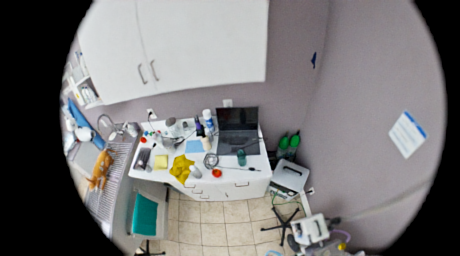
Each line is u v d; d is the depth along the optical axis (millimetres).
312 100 1126
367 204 421
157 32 365
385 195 319
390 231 177
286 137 1393
